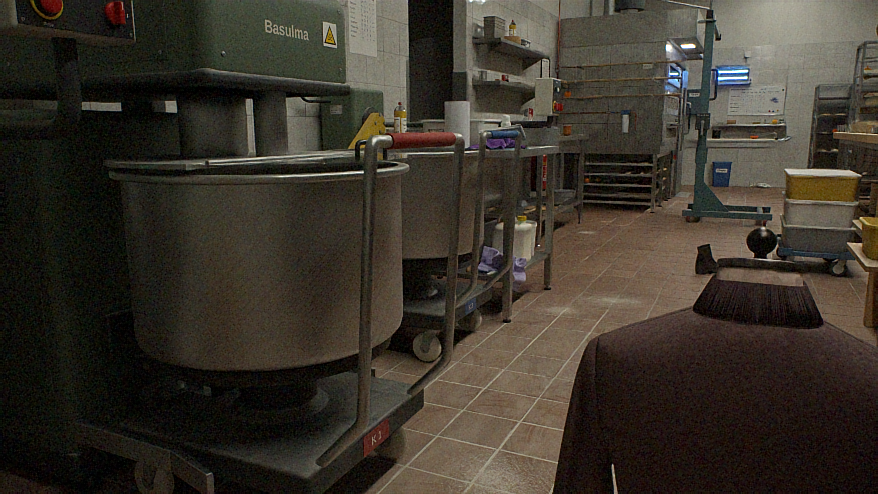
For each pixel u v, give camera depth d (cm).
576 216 698.2
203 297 132.8
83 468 166.5
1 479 177.1
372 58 385.2
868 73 604.2
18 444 174.2
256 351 134.7
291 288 134.2
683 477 83.0
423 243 252.1
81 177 160.3
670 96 725.9
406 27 419.5
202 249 130.8
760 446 77.7
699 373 80.6
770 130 1010.8
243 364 135.1
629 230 601.7
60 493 169.8
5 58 156.5
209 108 157.2
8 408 174.1
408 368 257.4
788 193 426.1
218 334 133.9
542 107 351.3
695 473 82.0
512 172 303.3
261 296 132.8
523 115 647.6
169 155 166.5
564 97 742.5
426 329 259.5
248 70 140.5
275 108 153.9
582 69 720.2
